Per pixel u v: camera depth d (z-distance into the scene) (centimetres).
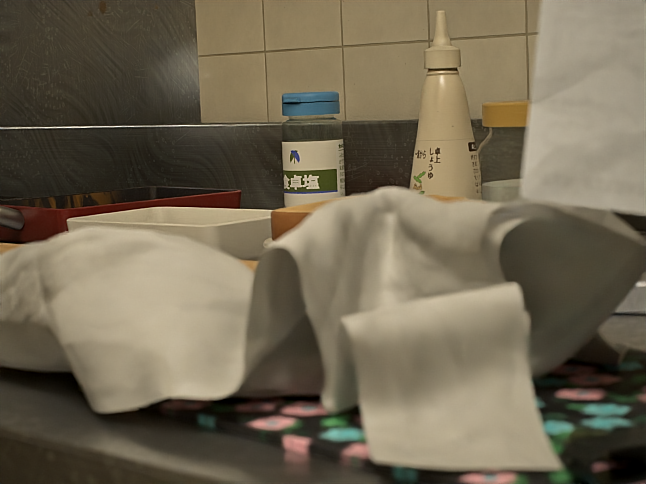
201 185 138.3
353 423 48.2
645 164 45.0
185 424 50.7
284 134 129.3
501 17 112.3
